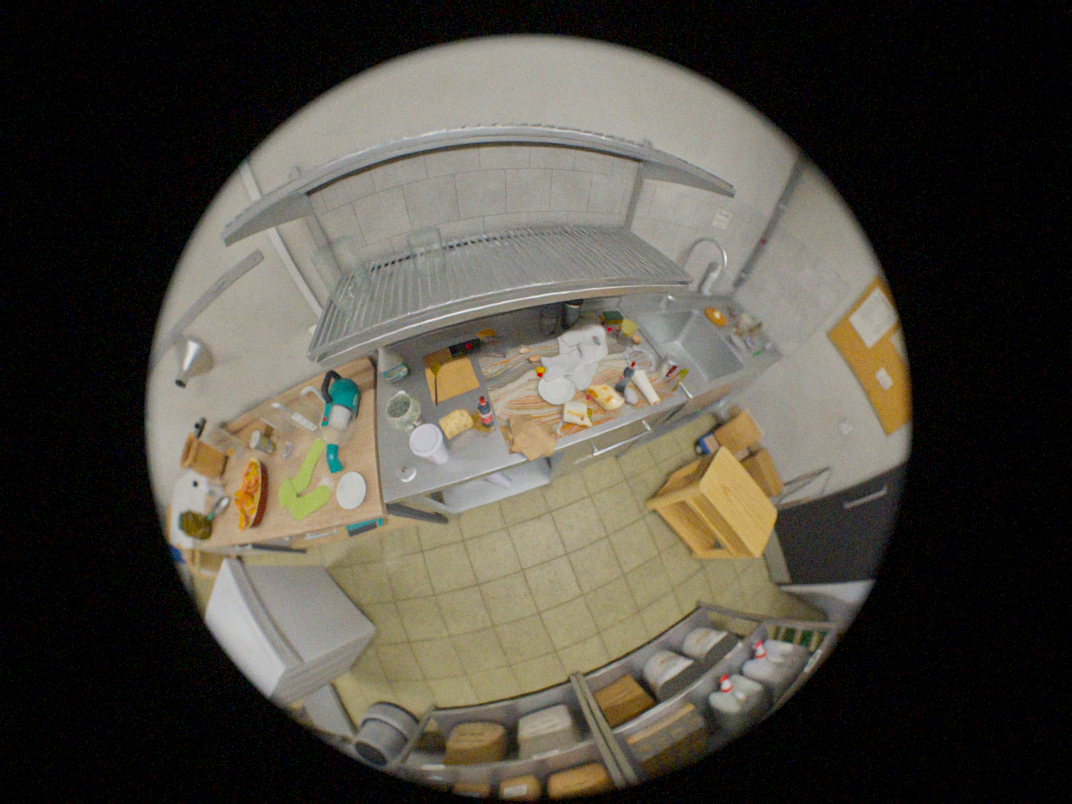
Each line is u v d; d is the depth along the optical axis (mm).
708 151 404
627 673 848
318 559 1174
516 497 1518
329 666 560
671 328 1281
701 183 360
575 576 1279
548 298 499
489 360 898
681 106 254
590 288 551
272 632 366
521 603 1192
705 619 975
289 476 649
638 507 1492
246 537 490
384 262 531
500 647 1041
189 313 232
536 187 531
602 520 1453
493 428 764
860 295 374
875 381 413
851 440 626
